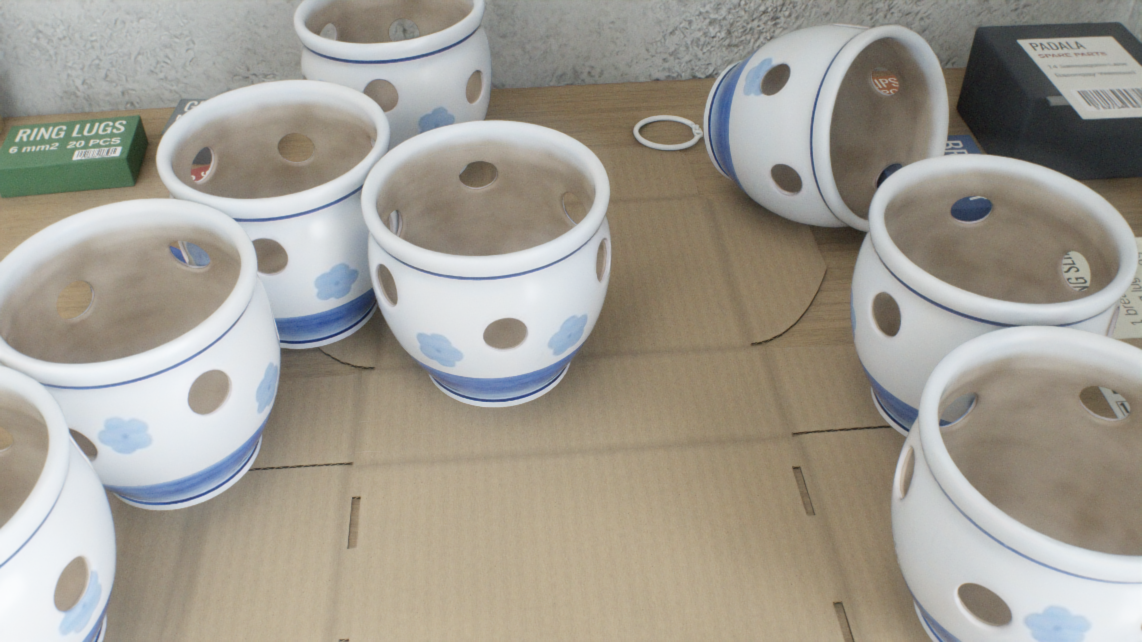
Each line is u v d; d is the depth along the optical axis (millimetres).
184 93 886
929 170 575
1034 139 754
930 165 574
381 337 660
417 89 702
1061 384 492
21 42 843
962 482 407
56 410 442
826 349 646
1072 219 564
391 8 794
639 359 642
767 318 668
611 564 532
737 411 609
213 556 538
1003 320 490
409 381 630
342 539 545
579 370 636
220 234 549
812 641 497
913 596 471
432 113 715
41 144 792
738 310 675
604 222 573
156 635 504
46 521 416
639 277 700
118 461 499
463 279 525
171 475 518
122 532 549
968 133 834
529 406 614
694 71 911
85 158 776
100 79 871
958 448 518
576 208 759
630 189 776
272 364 539
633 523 550
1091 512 510
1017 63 766
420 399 619
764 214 751
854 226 675
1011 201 587
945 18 895
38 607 417
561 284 543
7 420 488
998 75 779
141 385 478
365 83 697
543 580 525
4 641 410
